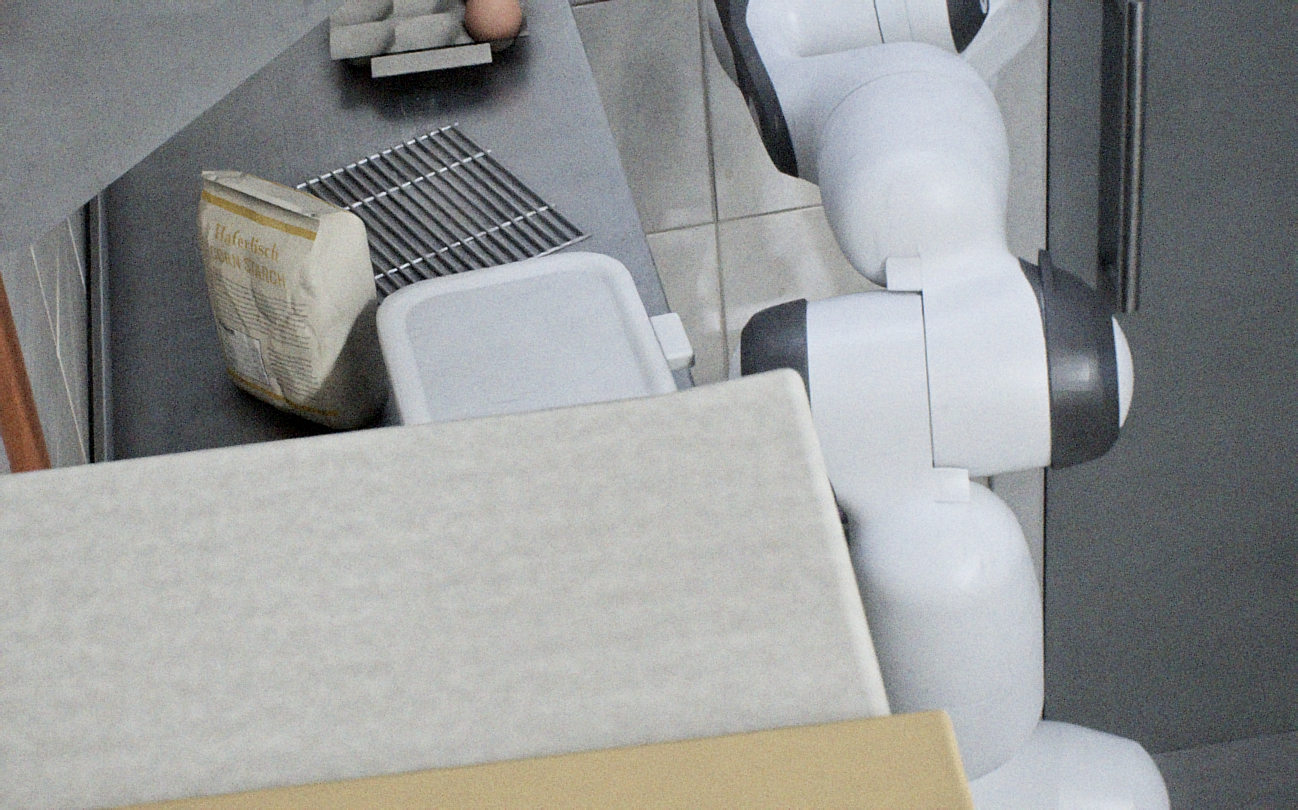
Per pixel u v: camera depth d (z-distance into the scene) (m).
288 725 0.475
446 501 0.519
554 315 1.628
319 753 0.468
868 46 1.799
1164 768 3.044
